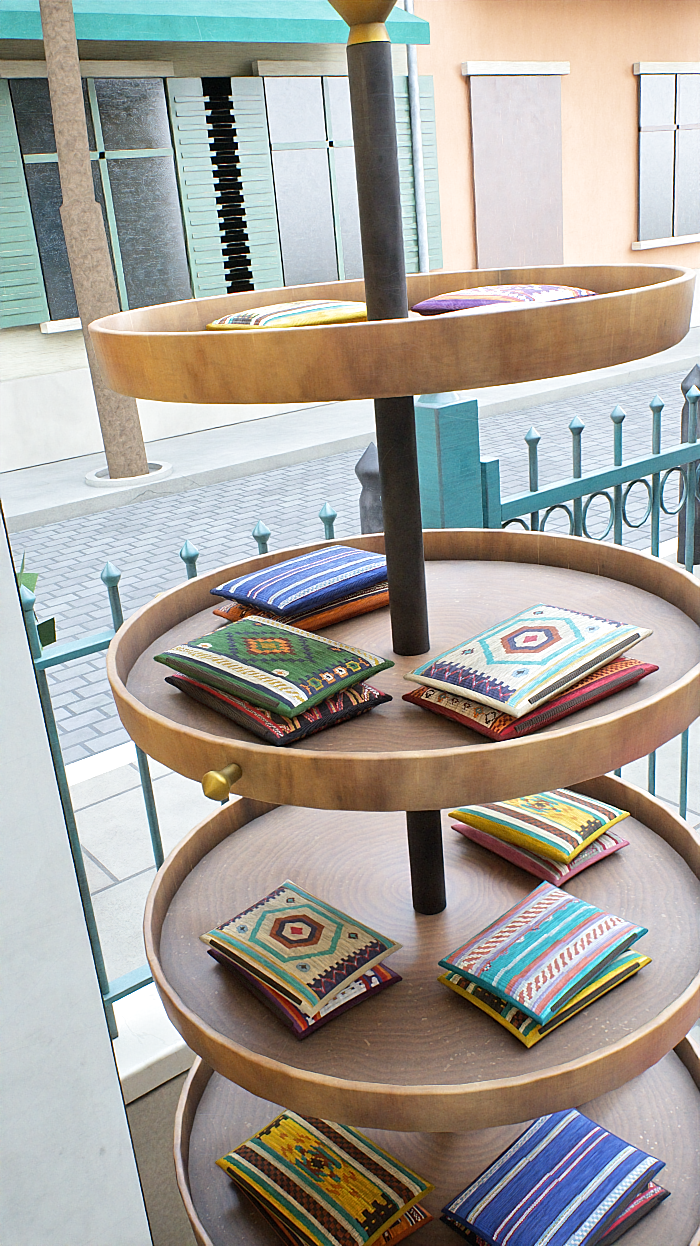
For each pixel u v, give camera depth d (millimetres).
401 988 903
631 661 809
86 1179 524
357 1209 956
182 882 1078
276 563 1110
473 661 769
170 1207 1446
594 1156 985
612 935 878
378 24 743
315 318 877
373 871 1067
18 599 434
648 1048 797
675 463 1828
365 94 753
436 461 1472
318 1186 980
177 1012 860
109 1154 529
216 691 822
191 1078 1138
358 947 889
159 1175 1421
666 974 891
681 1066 1136
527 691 727
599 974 869
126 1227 546
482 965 857
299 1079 778
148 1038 1404
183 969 951
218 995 915
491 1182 969
